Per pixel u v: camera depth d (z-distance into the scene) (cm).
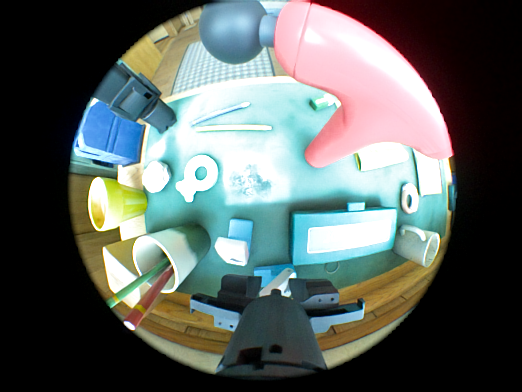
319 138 13.0
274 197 19.8
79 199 44.2
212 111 21.1
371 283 18.0
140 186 20.8
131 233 20.3
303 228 16.0
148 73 97.6
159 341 9.2
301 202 19.6
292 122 20.5
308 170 19.9
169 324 13.6
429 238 10.5
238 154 20.4
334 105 20.5
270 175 20.1
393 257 18.2
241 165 20.3
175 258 10.4
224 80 102.4
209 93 21.5
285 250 19.2
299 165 20.0
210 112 21.1
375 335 8.5
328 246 15.7
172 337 10.8
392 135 5.8
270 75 101.2
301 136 20.3
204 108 21.3
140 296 9.3
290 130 20.4
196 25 118.8
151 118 16.3
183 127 21.2
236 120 20.8
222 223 19.8
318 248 15.8
